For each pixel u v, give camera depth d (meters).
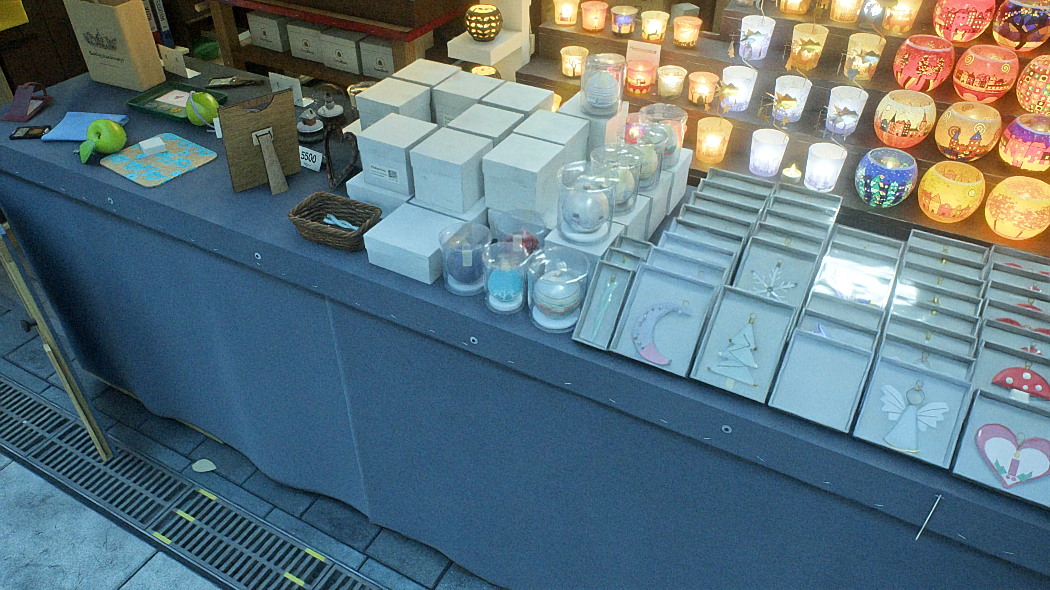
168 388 2.108
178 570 1.896
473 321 1.275
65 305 2.142
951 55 1.512
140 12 1.926
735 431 1.118
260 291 1.588
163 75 2.039
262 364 1.751
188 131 1.815
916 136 1.490
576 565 1.561
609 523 1.427
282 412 1.836
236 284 1.616
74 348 2.292
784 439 1.080
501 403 1.384
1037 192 1.410
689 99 1.695
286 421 1.853
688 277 1.155
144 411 2.317
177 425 2.273
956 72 1.519
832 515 1.131
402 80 1.655
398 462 1.694
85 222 1.796
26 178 1.792
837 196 1.335
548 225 1.381
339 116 1.827
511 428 1.412
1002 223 1.380
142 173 1.647
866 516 1.101
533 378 1.302
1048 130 1.454
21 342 2.564
